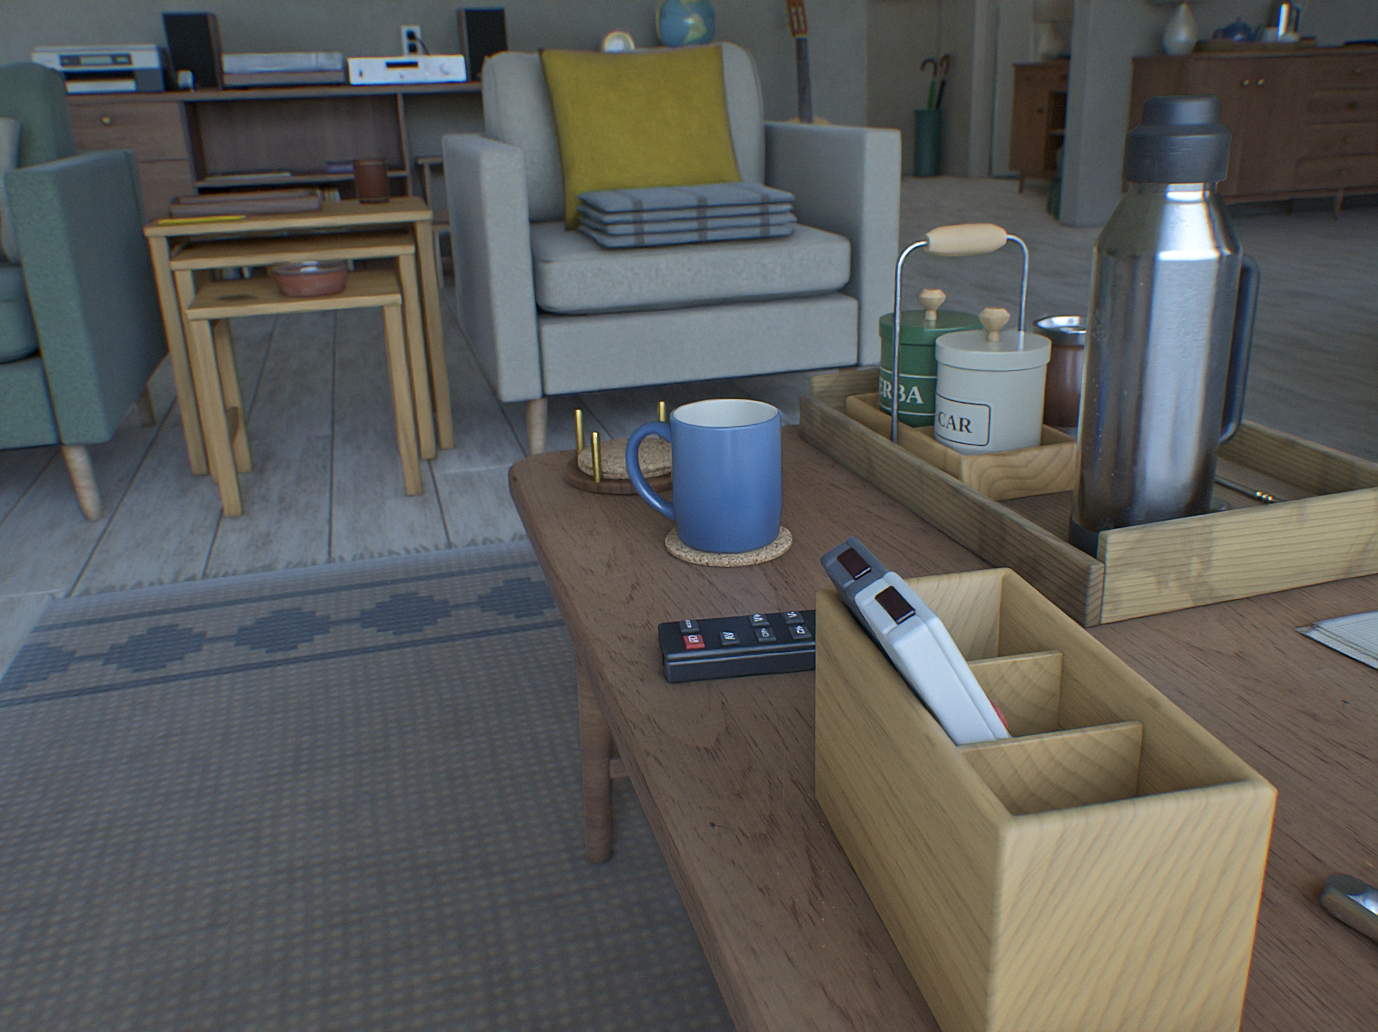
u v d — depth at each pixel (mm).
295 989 1050
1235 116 5514
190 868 1221
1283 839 525
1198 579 744
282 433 2816
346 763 1402
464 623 1759
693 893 509
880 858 476
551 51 2649
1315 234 5449
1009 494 933
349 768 1392
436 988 1046
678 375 2429
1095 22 5646
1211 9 5785
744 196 2341
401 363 2258
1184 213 720
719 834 543
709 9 4893
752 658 680
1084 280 4474
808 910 491
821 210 2629
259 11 4689
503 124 2709
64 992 1056
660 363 2410
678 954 1077
